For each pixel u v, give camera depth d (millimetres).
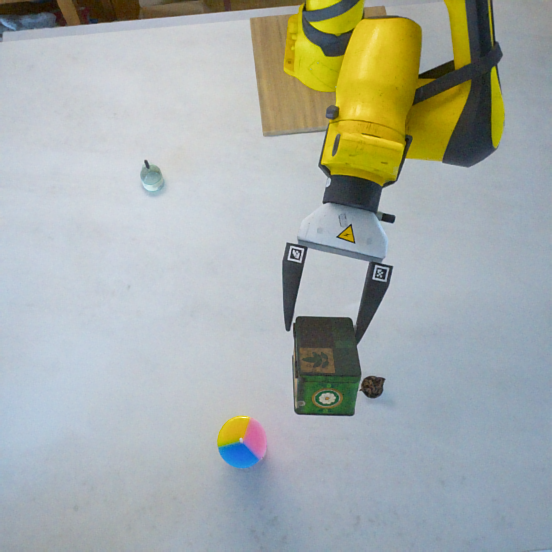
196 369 956
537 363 948
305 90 1156
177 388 945
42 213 1077
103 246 1048
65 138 1142
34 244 1052
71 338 982
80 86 1192
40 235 1059
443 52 1206
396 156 532
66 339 981
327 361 559
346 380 548
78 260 1038
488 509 864
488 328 973
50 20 2088
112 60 1217
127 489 886
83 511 875
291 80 1166
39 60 1221
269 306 996
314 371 548
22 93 1188
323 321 605
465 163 643
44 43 1239
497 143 636
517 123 1133
